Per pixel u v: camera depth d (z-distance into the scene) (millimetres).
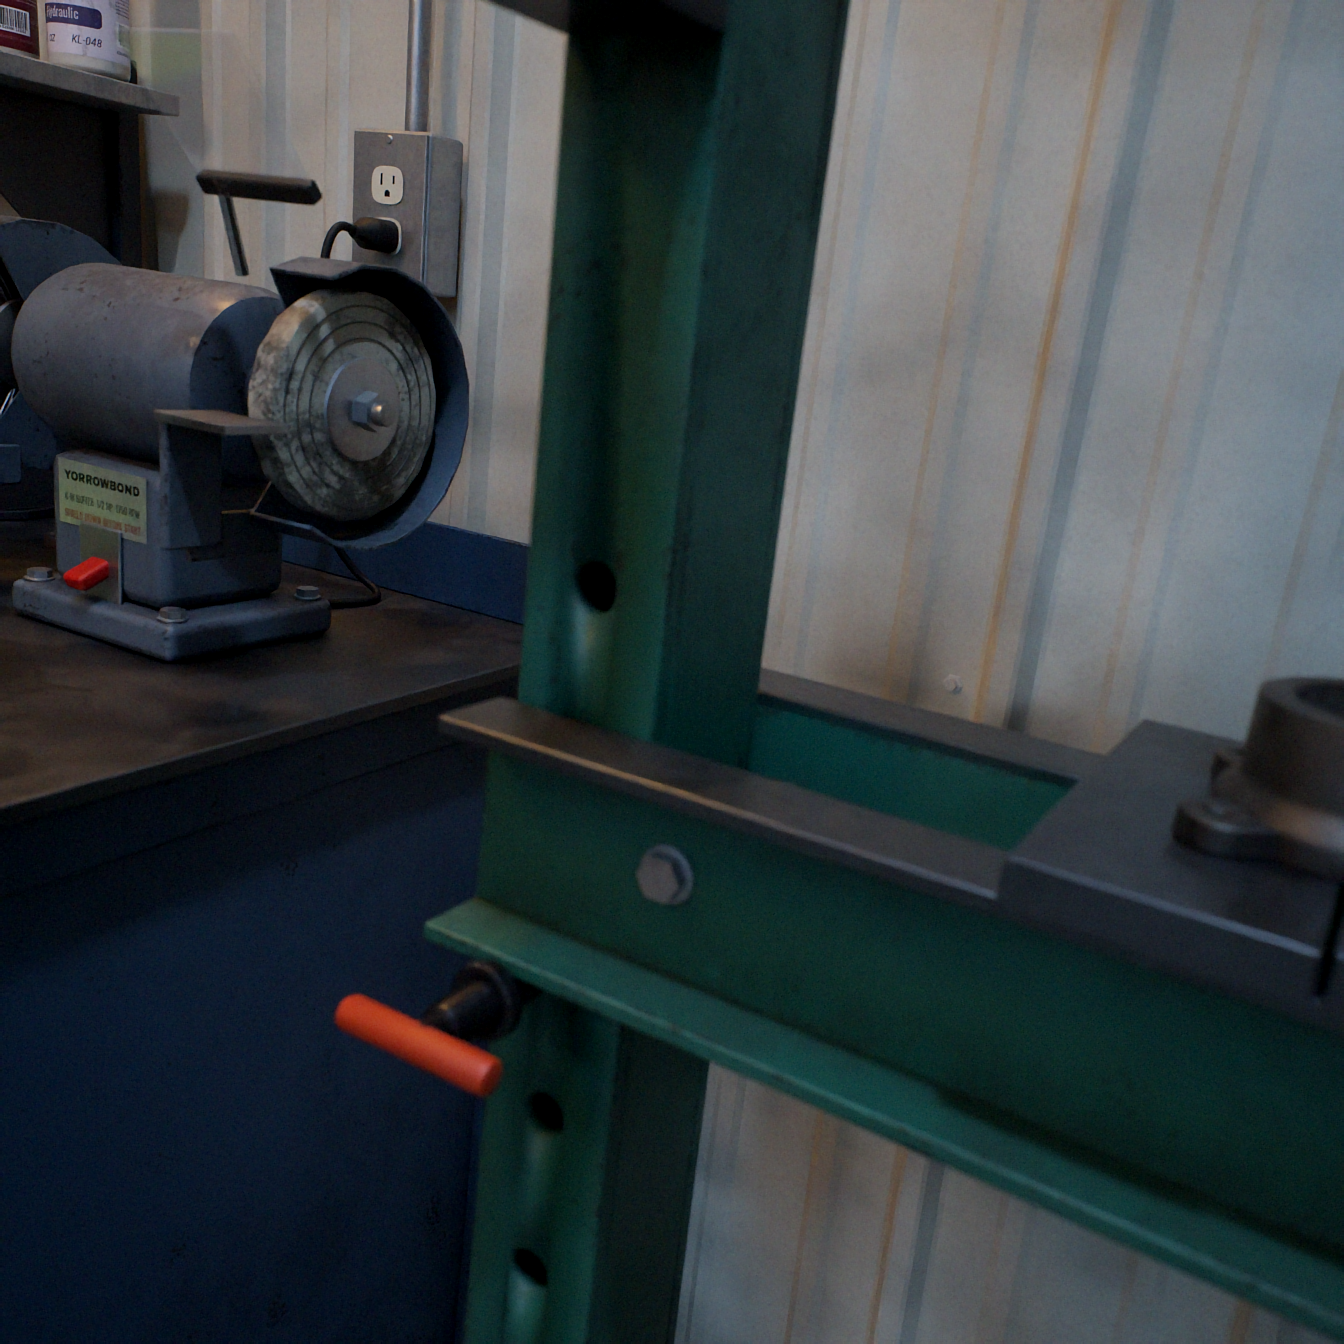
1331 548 815
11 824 647
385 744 901
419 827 972
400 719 909
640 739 564
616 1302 676
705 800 503
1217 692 867
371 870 936
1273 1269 435
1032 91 859
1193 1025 459
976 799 610
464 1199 1155
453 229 1078
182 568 898
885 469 955
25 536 1200
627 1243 671
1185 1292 956
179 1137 837
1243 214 808
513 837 605
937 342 919
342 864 907
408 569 1146
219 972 831
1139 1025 469
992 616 932
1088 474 883
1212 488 846
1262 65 789
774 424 601
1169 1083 468
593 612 577
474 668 953
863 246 934
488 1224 675
